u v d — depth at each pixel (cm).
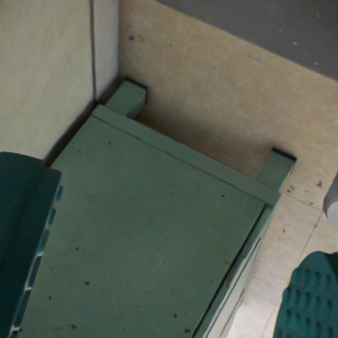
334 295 10.9
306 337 11.4
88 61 158.7
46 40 135.8
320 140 156.9
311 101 149.2
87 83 164.0
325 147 157.8
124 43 166.3
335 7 20.1
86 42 153.1
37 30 130.8
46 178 10.8
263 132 164.8
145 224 152.8
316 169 165.1
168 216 154.3
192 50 156.1
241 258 149.7
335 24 20.5
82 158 160.9
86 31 150.5
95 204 154.7
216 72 157.5
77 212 153.3
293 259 200.1
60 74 148.4
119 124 166.6
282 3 20.9
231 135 171.8
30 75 136.4
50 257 147.1
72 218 152.4
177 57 160.4
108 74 170.6
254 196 158.5
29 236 9.1
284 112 156.0
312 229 184.2
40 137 153.7
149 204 155.6
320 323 11.1
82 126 165.8
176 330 140.5
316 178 167.6
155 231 152.1
